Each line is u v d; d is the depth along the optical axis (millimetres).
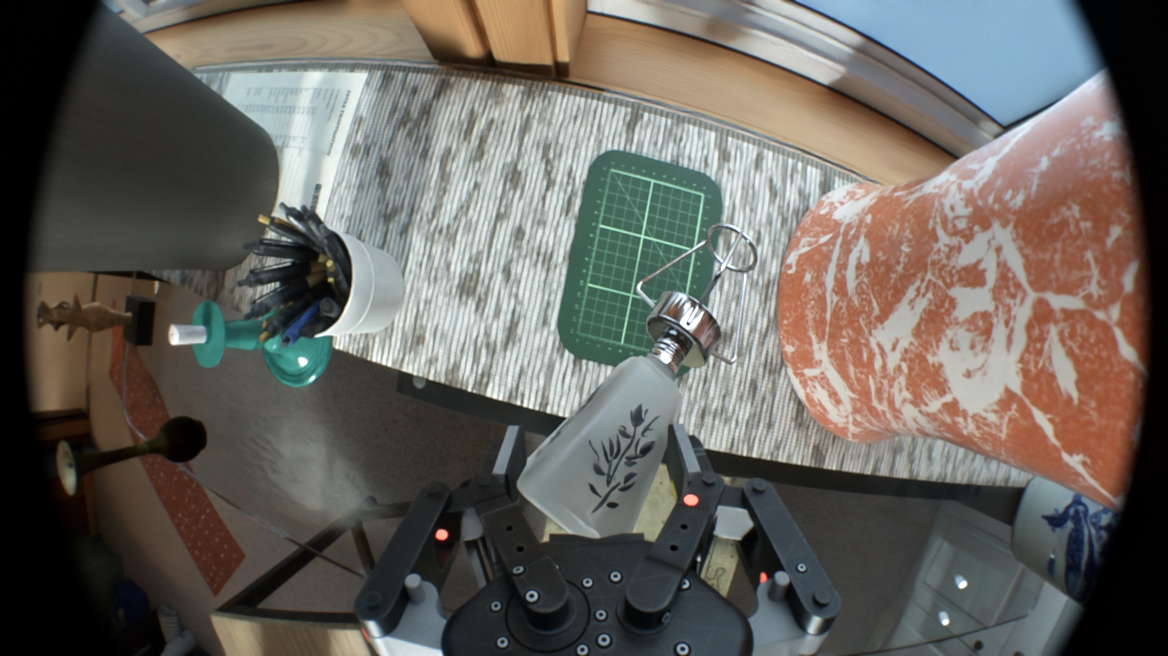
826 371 300
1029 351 112
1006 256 124
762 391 347
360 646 430
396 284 333
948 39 290
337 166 353
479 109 355
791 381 342
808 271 314
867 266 246
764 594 95
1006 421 133
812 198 353
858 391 271
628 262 348
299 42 408
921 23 293
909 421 233
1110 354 68
